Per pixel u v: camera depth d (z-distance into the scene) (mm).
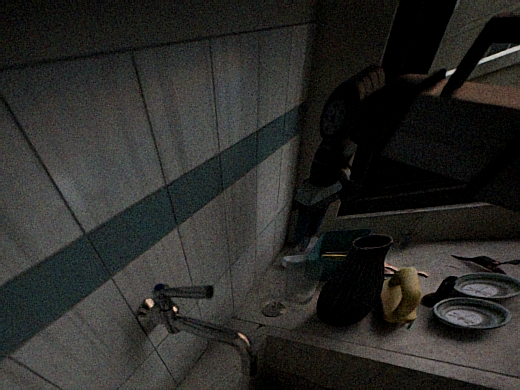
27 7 141
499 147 221
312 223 493
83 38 168
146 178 245
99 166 202
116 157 211
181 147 268
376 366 390
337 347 424
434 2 375
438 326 386
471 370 323
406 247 554
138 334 323
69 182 188
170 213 291
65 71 162
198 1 228
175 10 213
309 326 483
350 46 414
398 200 545
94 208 212
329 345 433
